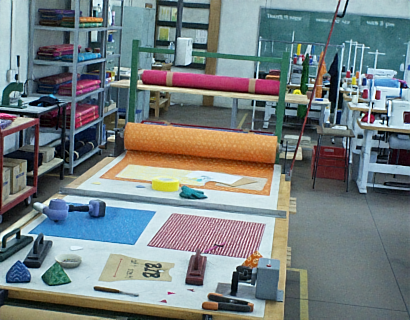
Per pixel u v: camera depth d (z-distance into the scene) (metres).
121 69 10.466
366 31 13.578
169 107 13.576
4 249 2.549
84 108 8.286
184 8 13.951
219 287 2.421
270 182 4.019
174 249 2.774
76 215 3.121
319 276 5.202
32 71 7.718
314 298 4.783
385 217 6.936
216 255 2.745
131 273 2.492
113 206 3.308
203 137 4.281
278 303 2.328
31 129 7.670
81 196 3.434
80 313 2.366
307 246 5.869
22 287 2.302
